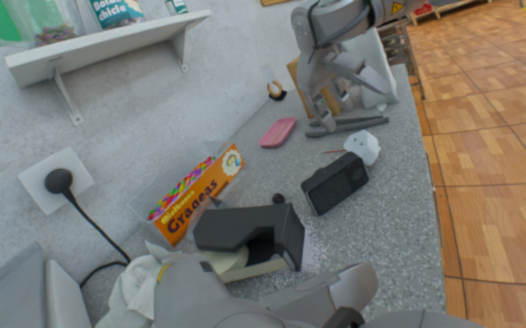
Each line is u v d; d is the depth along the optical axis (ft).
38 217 0.925
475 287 1.667
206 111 2.076
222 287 0.304
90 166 1.208
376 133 1.230
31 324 0.412
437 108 4.801
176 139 1.747
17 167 0.921
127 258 0.945
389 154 1.021
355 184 0.903
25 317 0.439
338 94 1.188
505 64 4.829
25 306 0.482
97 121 1.315
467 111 4.165
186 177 1.555
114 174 1.305
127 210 1.295
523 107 3.380
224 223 0.822
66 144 1.139
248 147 1.823
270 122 2.139
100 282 0.916
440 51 7.616
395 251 0.594
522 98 3.575
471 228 2.226
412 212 0.688
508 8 7.980
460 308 1.577
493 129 3.380
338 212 0.846
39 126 1.053
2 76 0.963
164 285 0.300
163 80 1.798
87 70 1.342
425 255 0.538
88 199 1.143
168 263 0.379
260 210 0.817
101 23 1.230
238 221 0.804
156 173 1.532
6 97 0.959
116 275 0.937
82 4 1.402
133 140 1.471
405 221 0.671
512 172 2.523
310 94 1.031
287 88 3.434
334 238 0.741
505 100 3.804
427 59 7.552
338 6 0.653
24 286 0.579
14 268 0.709
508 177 2.500
